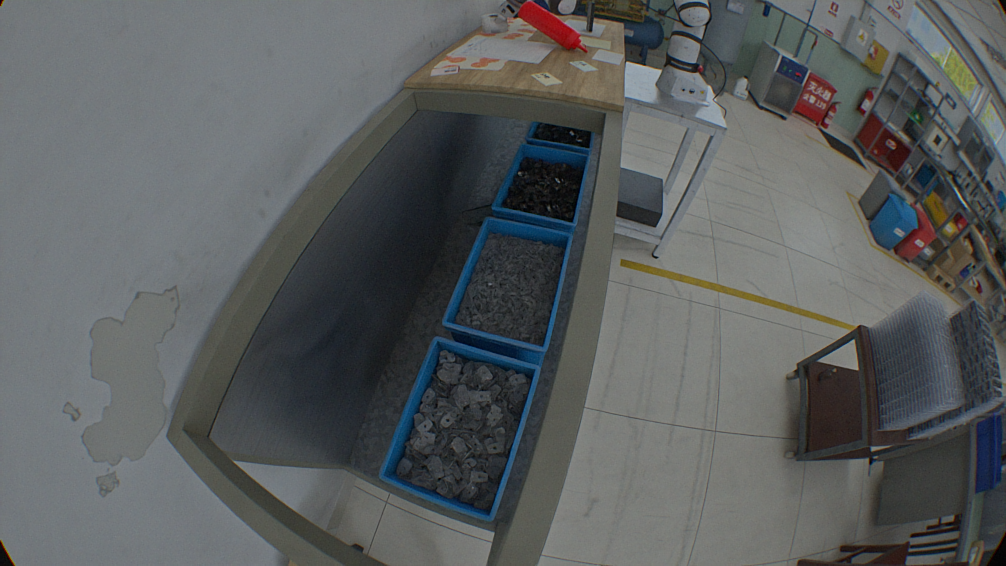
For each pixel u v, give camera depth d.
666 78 0.914
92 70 0.097
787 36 2.091
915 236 1.161
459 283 0.907
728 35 2.113
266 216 0.495
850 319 1.204
